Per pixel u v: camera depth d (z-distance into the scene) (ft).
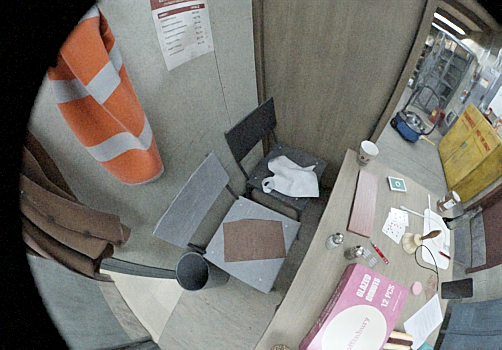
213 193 2.168
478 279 2.306
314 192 2.946
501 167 2.246
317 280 1.367
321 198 4.599
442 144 5.962
